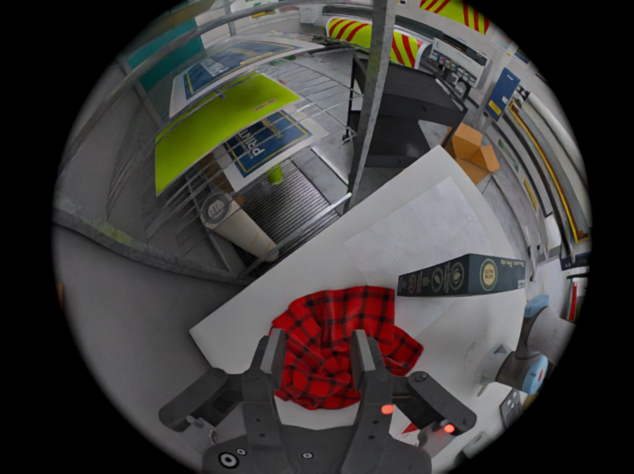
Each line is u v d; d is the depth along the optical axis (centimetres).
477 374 22.3
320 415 23.9
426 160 38.3
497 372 15.3
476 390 20.2
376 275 31.7
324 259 32.7
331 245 33.3
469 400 19.2
